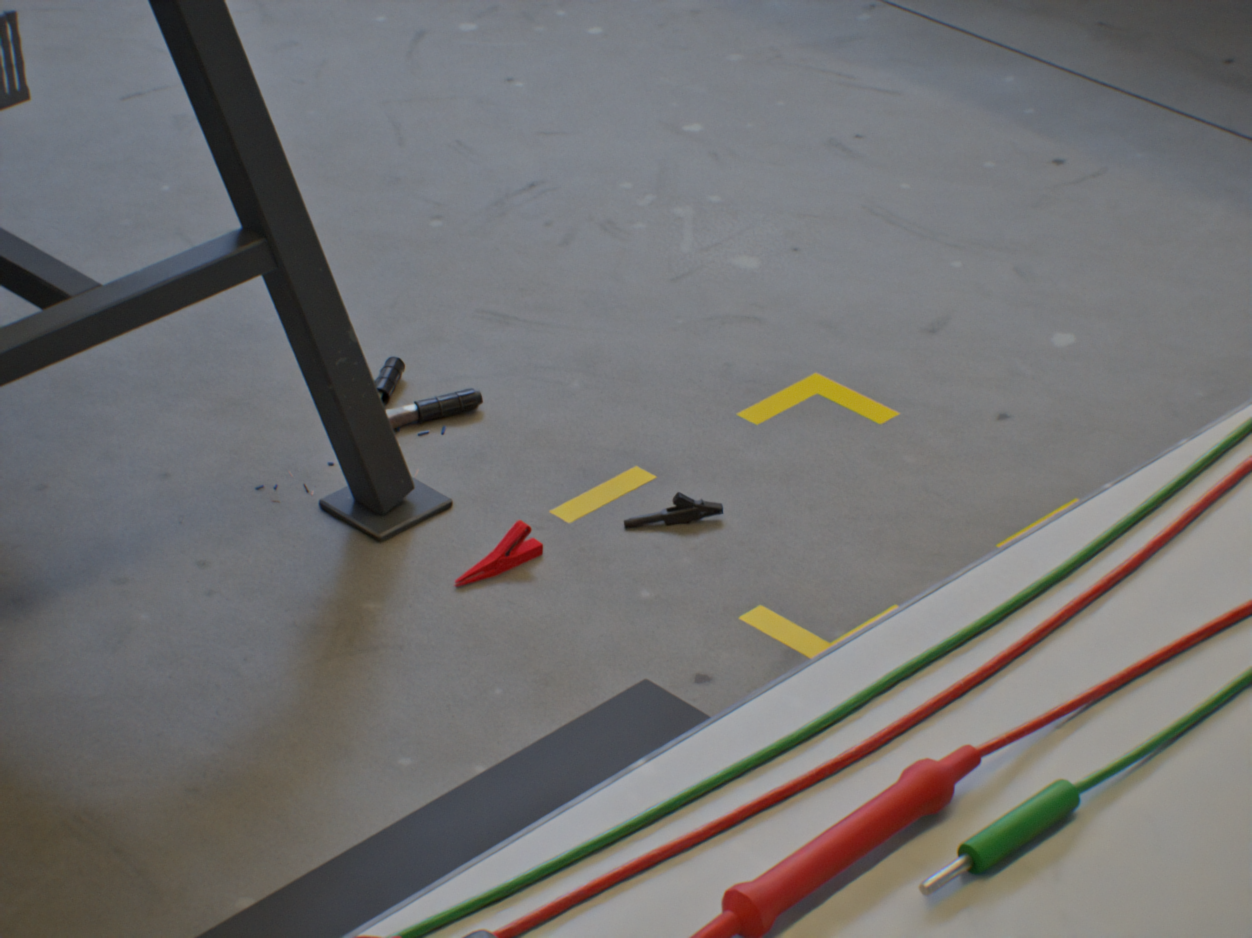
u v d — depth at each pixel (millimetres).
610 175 3177
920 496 2664
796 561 2585
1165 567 964
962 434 2747
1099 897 835
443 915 828
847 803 870
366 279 3004
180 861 2277
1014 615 944
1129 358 2851
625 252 3040
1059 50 3404
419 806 2324
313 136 3265
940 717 902
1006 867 846
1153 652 921
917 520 2633
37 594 2568
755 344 2886
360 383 2561
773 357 2865
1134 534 980
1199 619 941
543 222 3095
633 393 2816
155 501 2682
